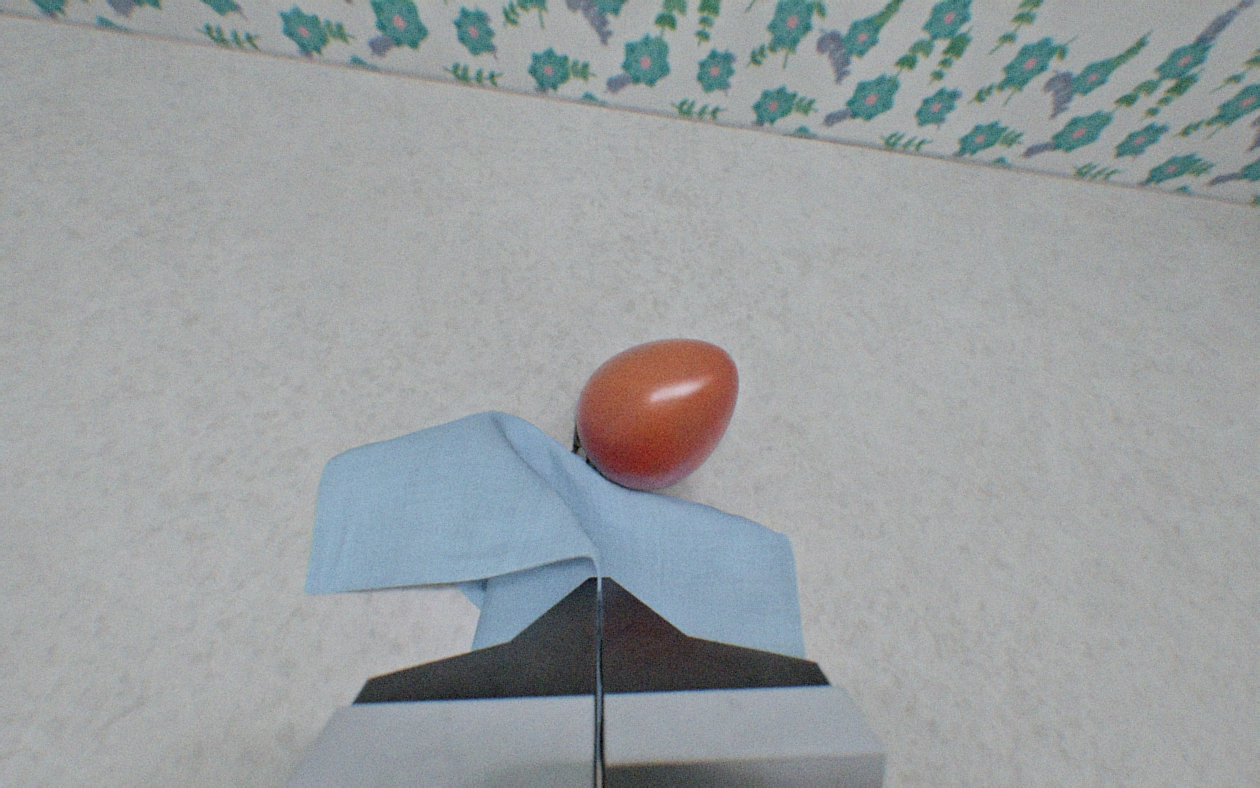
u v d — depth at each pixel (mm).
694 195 291
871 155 332
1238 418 263
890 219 304
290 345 213
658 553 175
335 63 303
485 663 80
